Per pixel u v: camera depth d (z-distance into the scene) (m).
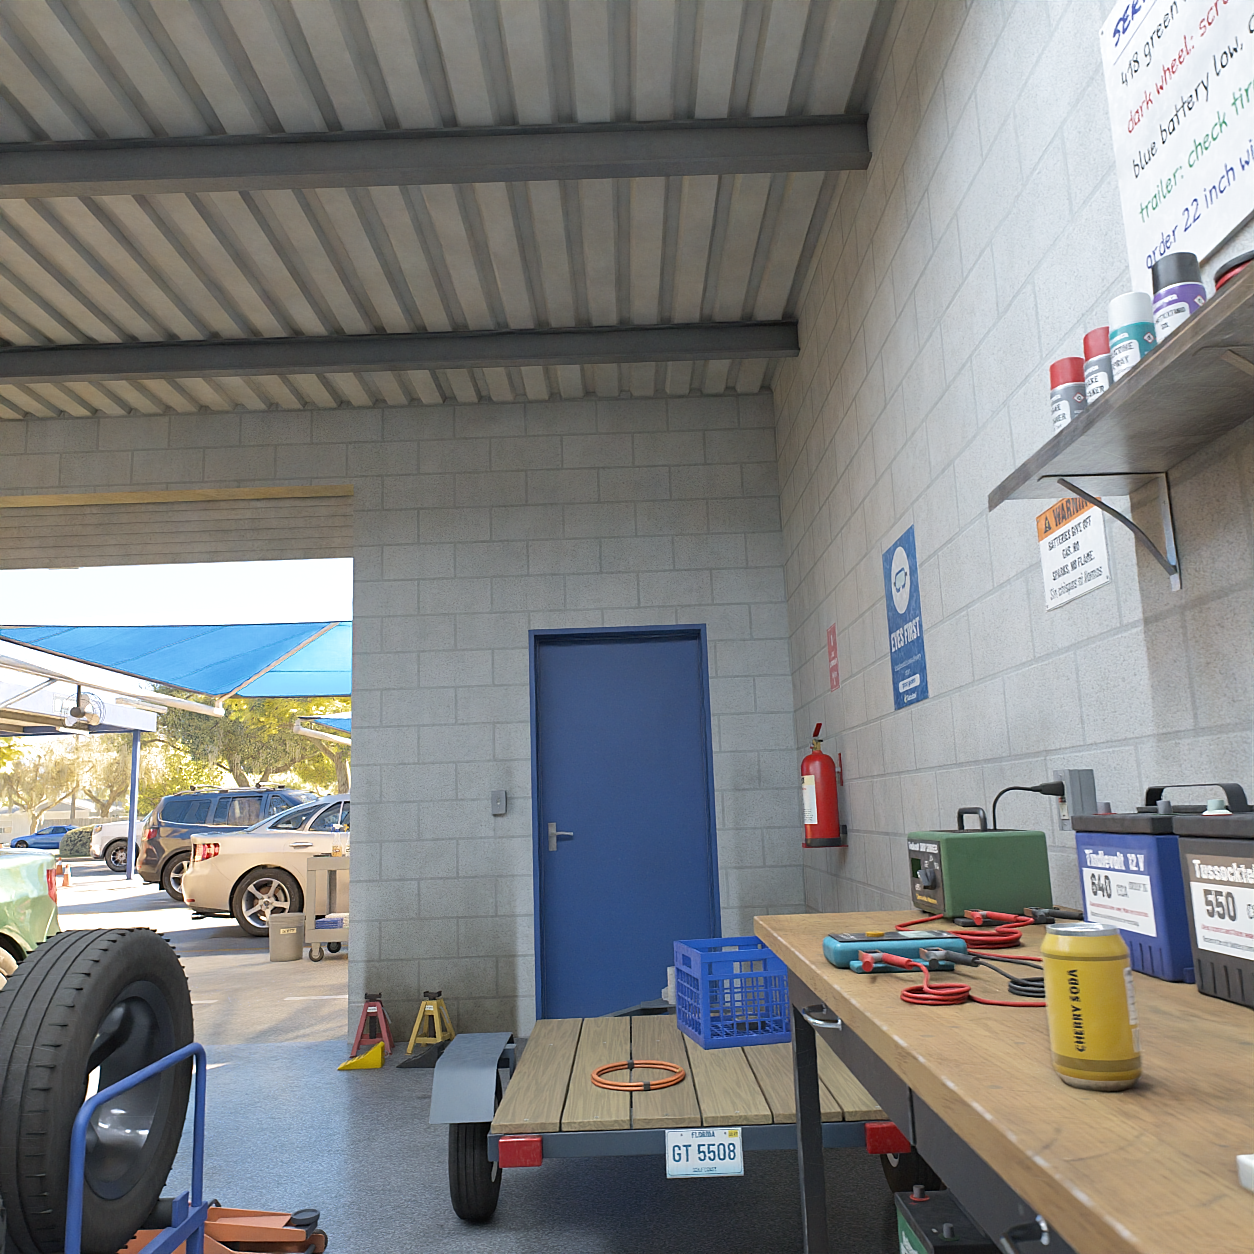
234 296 4.594
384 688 5.588
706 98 3.423
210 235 4.113
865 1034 1.145
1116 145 1.798
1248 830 1.072
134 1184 2.123
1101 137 1.876
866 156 3.503
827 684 4.603
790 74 3.324
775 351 4.982
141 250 4.265
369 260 4.339
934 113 2.823
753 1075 2.780
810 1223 1.991
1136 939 1.322
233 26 3.041
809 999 1.841
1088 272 1.946
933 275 2.882
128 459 5.820
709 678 5.592
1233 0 1.451
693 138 3.550
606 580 5.689
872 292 3.563
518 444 5.828
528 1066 2.964
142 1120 2.246
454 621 5.652
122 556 5.998
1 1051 1.866
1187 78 1.572
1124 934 1.353
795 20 3.096
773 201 4.080
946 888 1.917
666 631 5.685
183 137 3.517
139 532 5.995
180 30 3.049
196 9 2.985
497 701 5.574
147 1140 2.214
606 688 5.743
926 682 3.081
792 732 5.540
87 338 5.006
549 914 5.531
